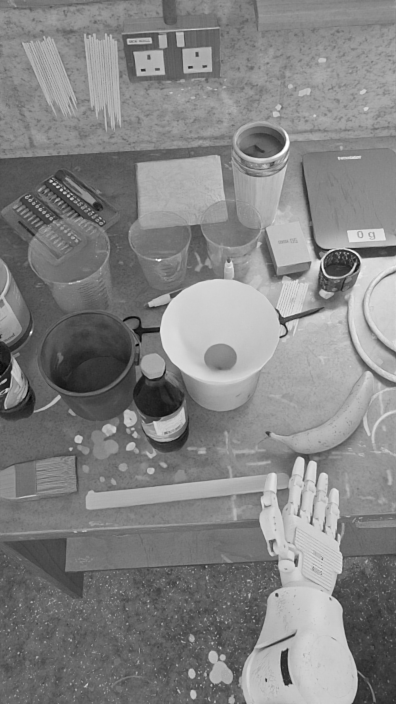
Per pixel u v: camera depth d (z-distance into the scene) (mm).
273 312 844
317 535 747
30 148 1180
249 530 1504
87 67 1036
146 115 1127
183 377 896
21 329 971
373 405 932
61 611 1638
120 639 1602
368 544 1480
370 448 901
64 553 1484
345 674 609
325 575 713
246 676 642
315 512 787
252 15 972
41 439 923
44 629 1619
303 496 792
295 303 1019
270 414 930
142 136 1168
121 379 837
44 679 1565
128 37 951
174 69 1003
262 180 974
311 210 1088
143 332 1000
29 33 980
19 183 1163
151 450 909
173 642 1595
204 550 1485
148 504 873
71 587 1534
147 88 1078
